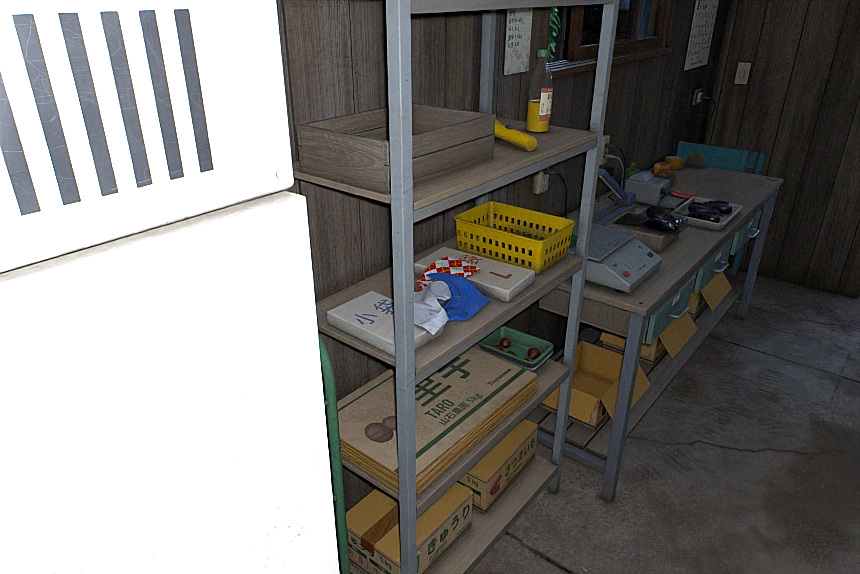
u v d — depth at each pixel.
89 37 0.338
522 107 2.134
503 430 1.740
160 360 0.418
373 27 1.502
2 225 0.331
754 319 3.444
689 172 3.217
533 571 1.966
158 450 0.437
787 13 3.407
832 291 3.736
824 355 3.110
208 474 0.479
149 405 0.421
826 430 2.588
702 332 3.001
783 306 3.583
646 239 2.260
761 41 3.529
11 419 0.353
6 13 0.306
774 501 2.233
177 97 0.386
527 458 2.174
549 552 2.033
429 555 1.776
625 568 1.977
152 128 0.379
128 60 0.357
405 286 1.190
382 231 1.730
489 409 1.708
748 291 3.365
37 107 0.328
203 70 0.395
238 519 0.519
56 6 0.322
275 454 0.532
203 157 0.411
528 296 1.624
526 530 2.114
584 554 2.025
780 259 3.865
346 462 1.611
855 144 3.417
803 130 3.551
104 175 0.364
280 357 0.505
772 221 3.820
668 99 3.233
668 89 3.191
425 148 1.231
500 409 1.731
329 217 1.560
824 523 2.142
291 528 0.577
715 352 3.135
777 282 3.872
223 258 0.434
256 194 0.454
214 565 0.512
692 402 2.761
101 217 0.370
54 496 0.385
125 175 0.375
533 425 2.166
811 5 3.330
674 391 2.835
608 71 1.621
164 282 0.404
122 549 0.437
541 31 2.083
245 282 0.455
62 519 0.394
